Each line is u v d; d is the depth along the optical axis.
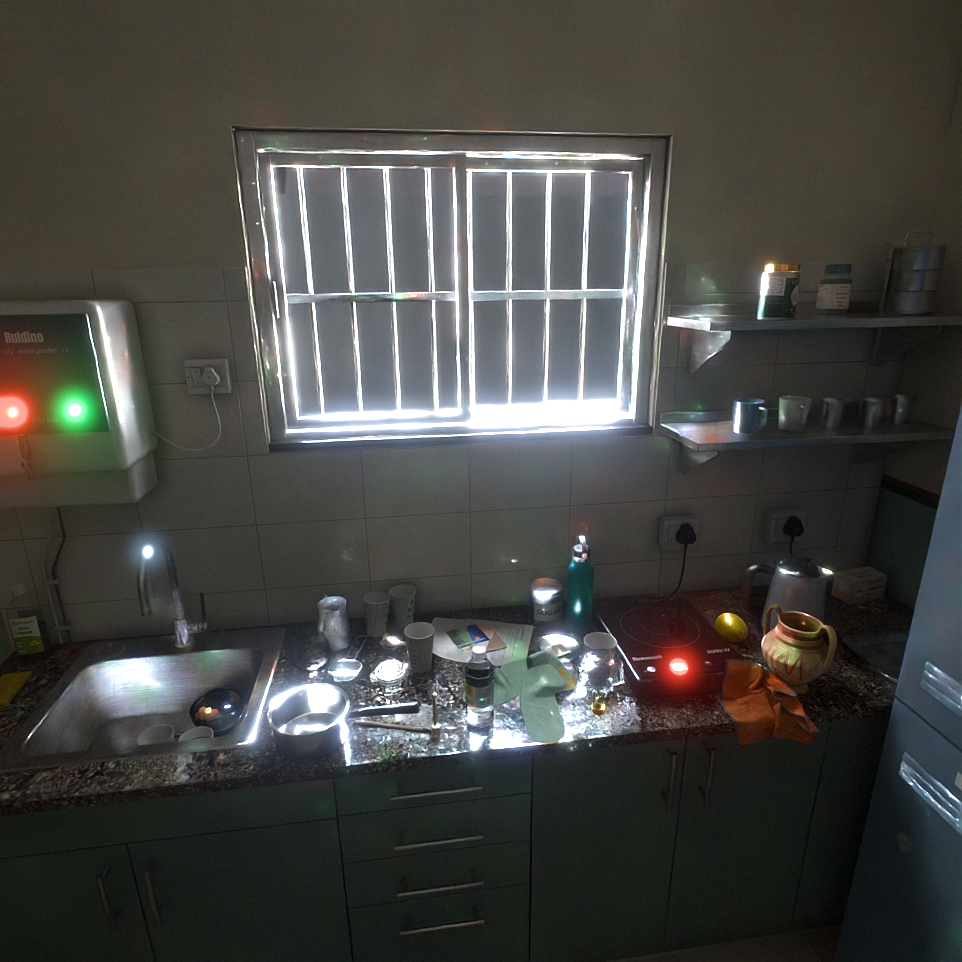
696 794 1.494
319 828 1.367
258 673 1.587
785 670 1.440
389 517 1.756
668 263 1.649
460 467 1.741
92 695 1.632
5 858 1.281
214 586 1.746
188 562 1.714
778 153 1.611
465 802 1.402
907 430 1.662
